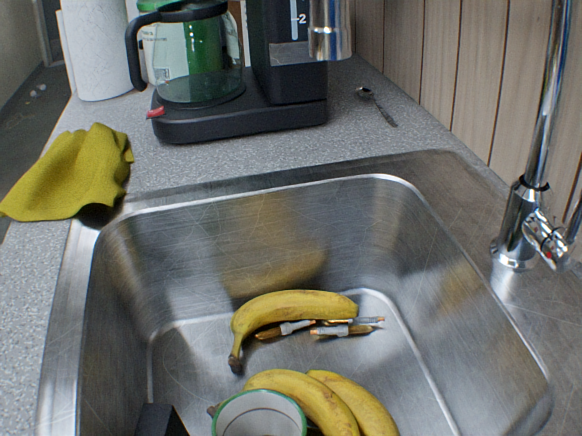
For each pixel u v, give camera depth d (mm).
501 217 463
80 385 319
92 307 400
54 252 455
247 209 534
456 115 613
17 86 3679
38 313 382
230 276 576
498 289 378
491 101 521
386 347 546
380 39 819
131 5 1098
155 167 590
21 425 283
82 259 441
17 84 3680
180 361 543
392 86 785
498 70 491
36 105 3509
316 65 598
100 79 793
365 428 426
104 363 389
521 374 333
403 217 547
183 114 619
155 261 542
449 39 584
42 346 350
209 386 512
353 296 621
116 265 504
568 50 286
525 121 461
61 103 3460
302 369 528
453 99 613
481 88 536
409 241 542
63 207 519
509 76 472
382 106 713
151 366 536
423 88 695
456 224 458
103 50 766
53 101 3530
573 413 264
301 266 591
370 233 584
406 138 621
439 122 661
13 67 3582
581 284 368
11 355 339
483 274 396
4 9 3316
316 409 428
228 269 570
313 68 600
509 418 345
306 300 569
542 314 348
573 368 297
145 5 746
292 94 615
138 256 529
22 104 3589
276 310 570
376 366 523
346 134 636
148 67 835
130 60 580
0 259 447
